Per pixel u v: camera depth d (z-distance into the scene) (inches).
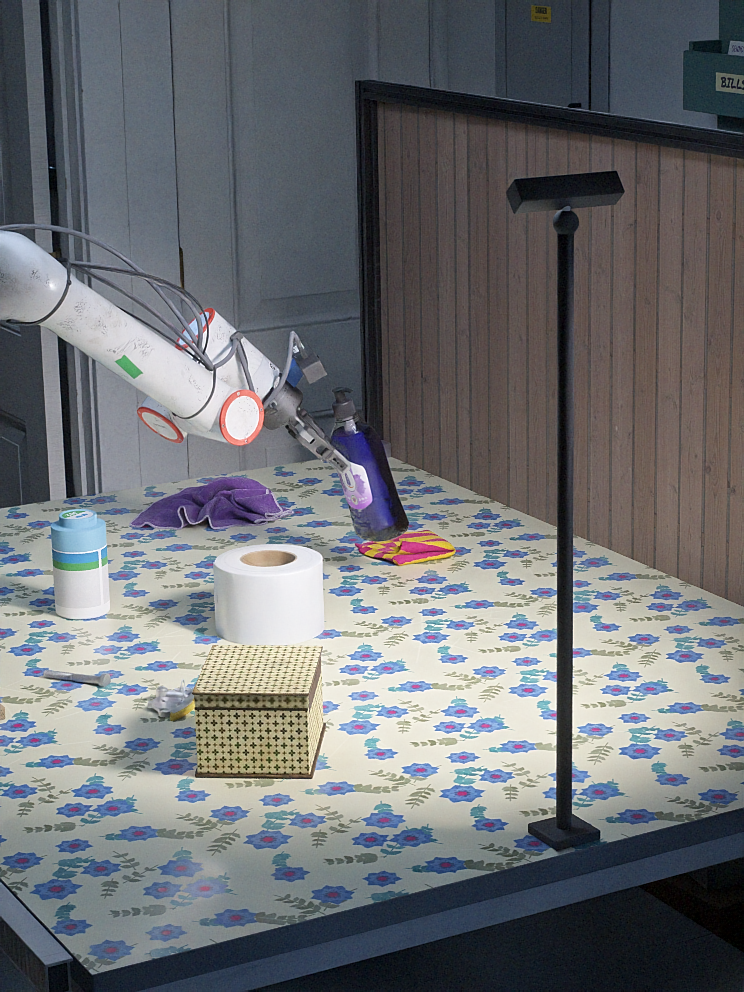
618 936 136.67
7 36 178.31
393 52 184.65
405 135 159.11
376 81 160.82
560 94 171.69
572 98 170.44
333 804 106.01
